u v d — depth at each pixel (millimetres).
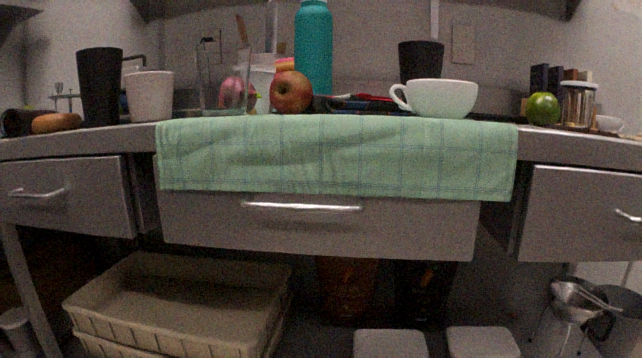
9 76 955
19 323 669
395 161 362
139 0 849
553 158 348
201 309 888
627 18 747
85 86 416
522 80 874
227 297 960
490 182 357
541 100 563
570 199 358
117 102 464
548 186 357
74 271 1025
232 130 374
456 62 881
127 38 958
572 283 796
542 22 809
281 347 887
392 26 876
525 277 1064
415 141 354
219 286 1020
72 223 456
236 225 417
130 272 998
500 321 983
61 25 957
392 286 1127
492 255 1053
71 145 415
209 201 412
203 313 870
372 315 1033
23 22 950
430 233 392
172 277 1053
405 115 461
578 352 774
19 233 1104
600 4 753
